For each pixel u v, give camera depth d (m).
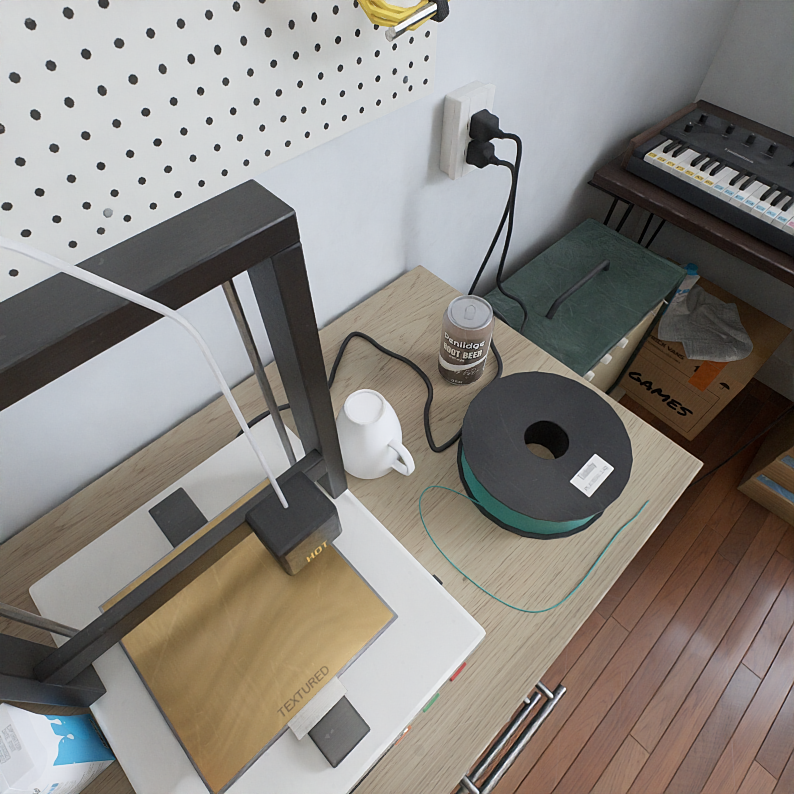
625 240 1.097
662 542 1.373
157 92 0.399
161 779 0.399
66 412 0.551
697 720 1.135
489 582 0.558
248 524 0.419
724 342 1.364
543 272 1.032
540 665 0.511
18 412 0.509
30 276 0.416
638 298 0.993
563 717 1.139
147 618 0.435
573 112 0.937
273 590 0.449
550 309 0.948
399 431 0.599
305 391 0.370
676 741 1.112
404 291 0.814
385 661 0.450
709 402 1.418
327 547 0.472
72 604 0.474
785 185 0.996
